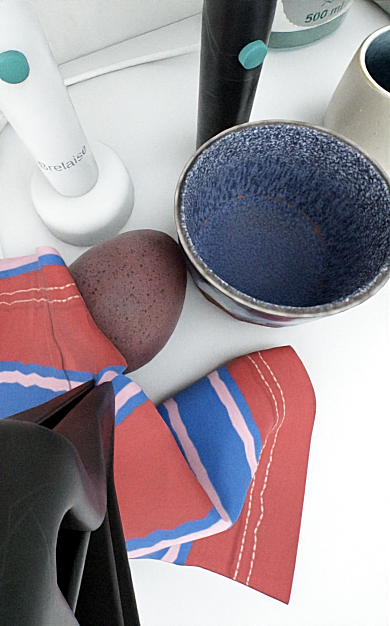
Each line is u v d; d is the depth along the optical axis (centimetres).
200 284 14.8
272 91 25.1
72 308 12.7
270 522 15.1
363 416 16.6
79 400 10.7
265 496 15.5
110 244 16.0
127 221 22.0
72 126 15.9
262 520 15.2
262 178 18.8
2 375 17.3
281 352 16.7
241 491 13.1
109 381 12.5
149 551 13.4
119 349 14.1
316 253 18.6
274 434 15.9
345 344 17.9
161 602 14.6
